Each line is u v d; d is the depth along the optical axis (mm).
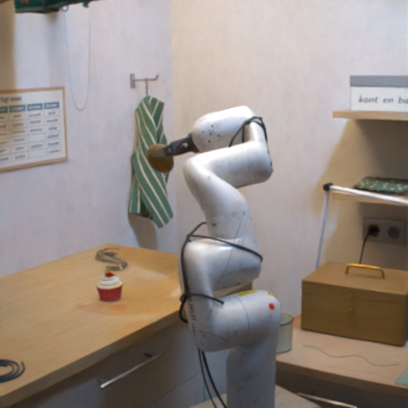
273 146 2181
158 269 1836
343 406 1440
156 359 1483
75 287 1684
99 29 2029
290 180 2166
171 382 1542
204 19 2250
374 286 1613
